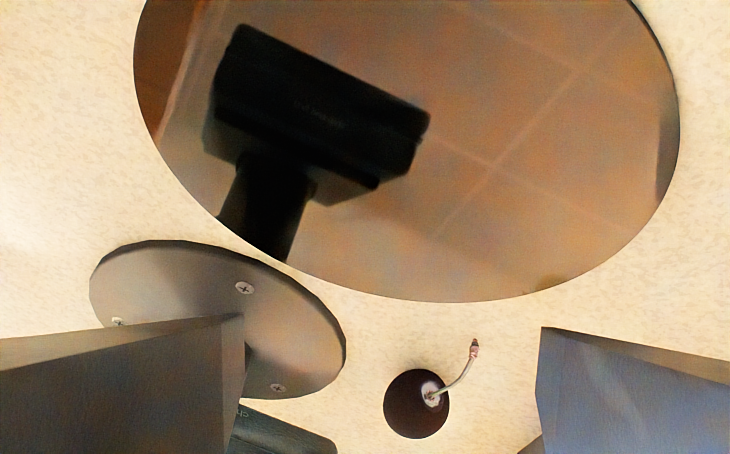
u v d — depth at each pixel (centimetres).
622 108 21.6
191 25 22.4
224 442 10.6
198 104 24.6
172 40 23.0
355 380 35.4
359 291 30.0
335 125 24.1
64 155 28.2
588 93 21.4
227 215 28.3
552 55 20.8
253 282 30.7
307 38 22.0
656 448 7.7
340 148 24.8
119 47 24.0
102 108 26.1
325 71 22.7
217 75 23.6
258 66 23.0
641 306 27.9
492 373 32.8
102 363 7.2
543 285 27.6
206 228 29.6
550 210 24.9
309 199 26.8
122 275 32.1
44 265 33.6
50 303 35.8
